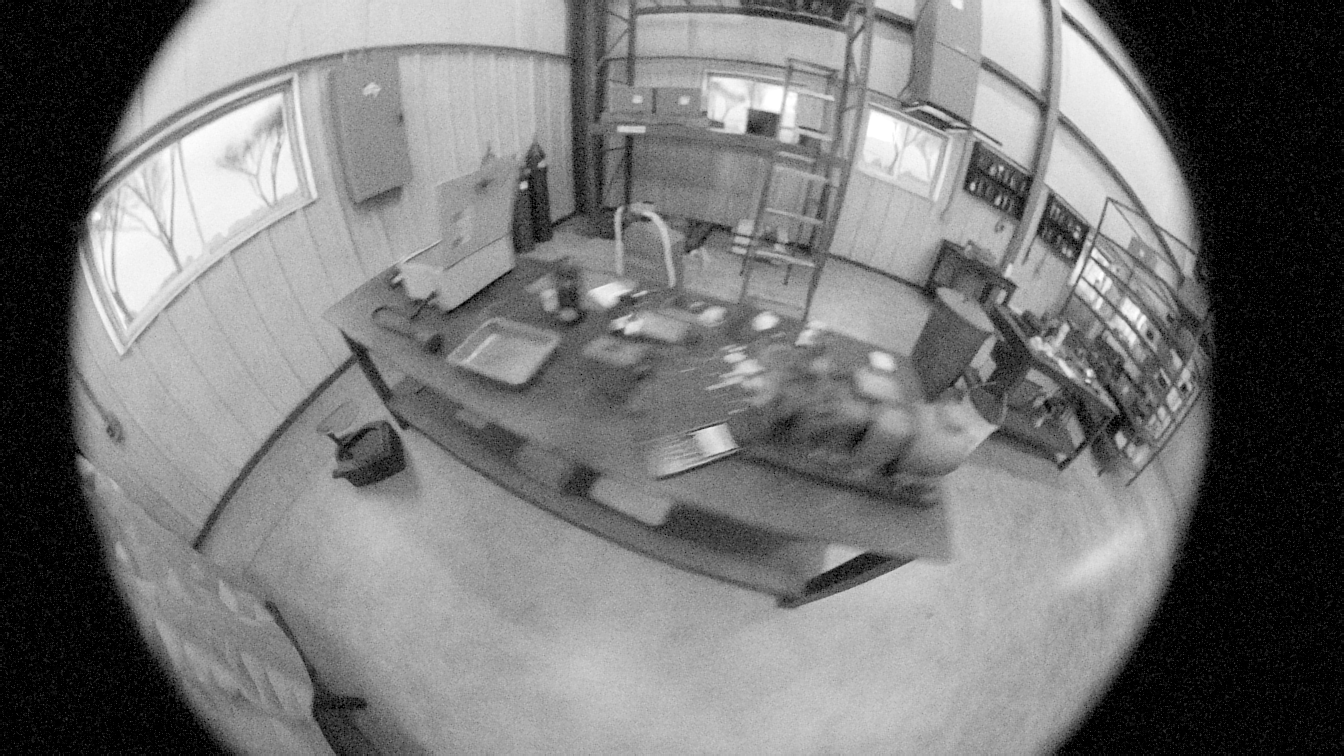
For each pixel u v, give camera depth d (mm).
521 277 1200
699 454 627
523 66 2436
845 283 3269
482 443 1317
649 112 2711
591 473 1249
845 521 516
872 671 703
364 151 1363
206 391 743
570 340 911
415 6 1118
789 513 541
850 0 1160
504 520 1289
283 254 1194
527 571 1125
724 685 784
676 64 2978
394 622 817
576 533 1278
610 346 660
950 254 2944
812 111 2784
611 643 926
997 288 2670
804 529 513
